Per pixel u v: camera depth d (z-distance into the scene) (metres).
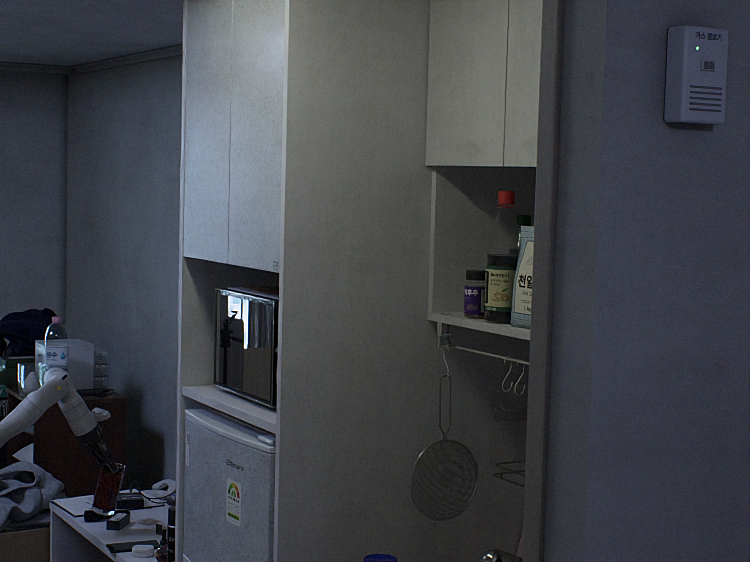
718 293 1.722
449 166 2.942
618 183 1.622
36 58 5.835
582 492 1.645
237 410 3.004
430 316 2.956
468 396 3.043
